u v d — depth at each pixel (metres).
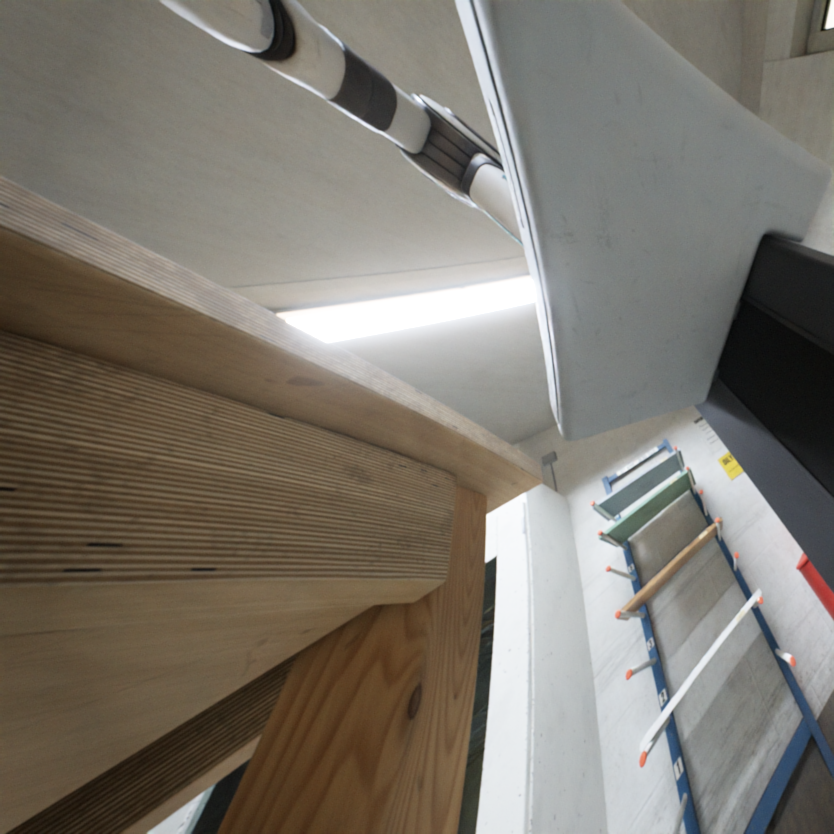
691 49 1.607
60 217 0.177
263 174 1.225
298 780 0.211
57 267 0.169
